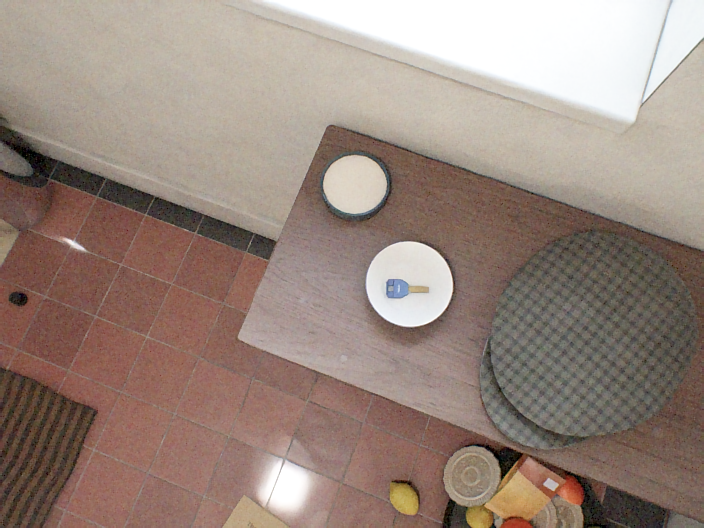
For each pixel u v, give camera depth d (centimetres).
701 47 47.2
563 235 75.9
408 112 73.6
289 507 142.6
